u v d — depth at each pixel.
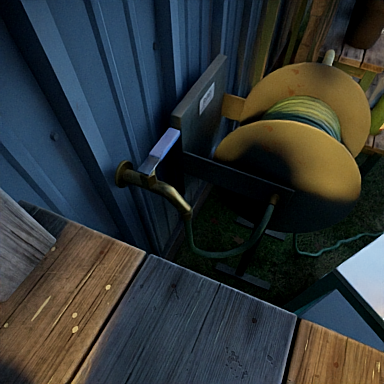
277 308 0.222
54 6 0.297
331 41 0.903
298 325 0.219
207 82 0.626
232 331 0.210
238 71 1.072
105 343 0.199
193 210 1.225
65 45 0.327
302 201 0.654
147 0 0.435
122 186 0.479
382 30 0.841
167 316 0.212
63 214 0.429
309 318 0.797
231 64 0.977
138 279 0.226
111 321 0.207
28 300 0.211
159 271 0.231
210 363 0.197
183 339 0.204
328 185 0.579
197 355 0.199
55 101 0.332
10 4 0.244
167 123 0.672
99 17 0.354
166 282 0.226
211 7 0.662
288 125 0.497
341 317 0.805
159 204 0.830
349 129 0.696
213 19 0.694
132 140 0.540
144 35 0.461
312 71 0.617
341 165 0.523
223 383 0.191
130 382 0.187
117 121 0.479
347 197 0.586
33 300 0.211
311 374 0.198
